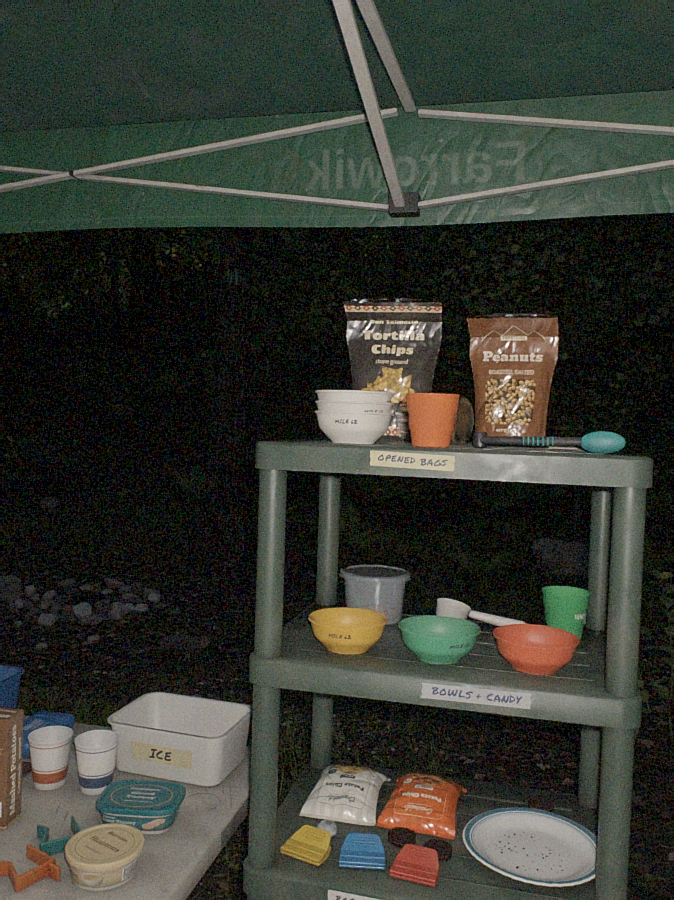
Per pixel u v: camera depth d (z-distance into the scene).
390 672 1.086
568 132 1.542
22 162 1.831
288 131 1.583
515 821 1.291
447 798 1.313
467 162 1.591
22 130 1.824
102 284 24.310
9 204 1.843
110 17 1.485
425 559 7.126
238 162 1.708
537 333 1.311
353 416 1.139
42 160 1.818
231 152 1.710
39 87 1.684
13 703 1.696
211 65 1.562
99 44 1.548
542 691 1.035
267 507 1.126
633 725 1.013
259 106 1.658
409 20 1.403
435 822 1.263
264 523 1.129
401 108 1.616
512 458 1.035
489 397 1.322
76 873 1.114
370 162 1.637
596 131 1.530
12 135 1.835
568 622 1.266
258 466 1.127
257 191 1.618
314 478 9.584
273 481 1.125
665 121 1.499
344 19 1.053
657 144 1.505
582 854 1.203
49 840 1.238
